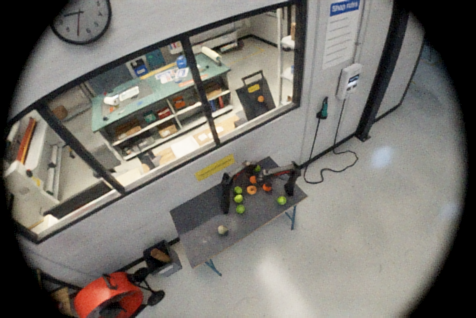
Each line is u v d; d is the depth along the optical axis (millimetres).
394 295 1782
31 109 927
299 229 2412
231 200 1945
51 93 945
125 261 2269
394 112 3387
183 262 2371
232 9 1126
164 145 3747
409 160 2735
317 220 2444
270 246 2342
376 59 2161
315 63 1742
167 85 3334
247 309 1968
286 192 1810
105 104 3336
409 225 2188
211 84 3653
